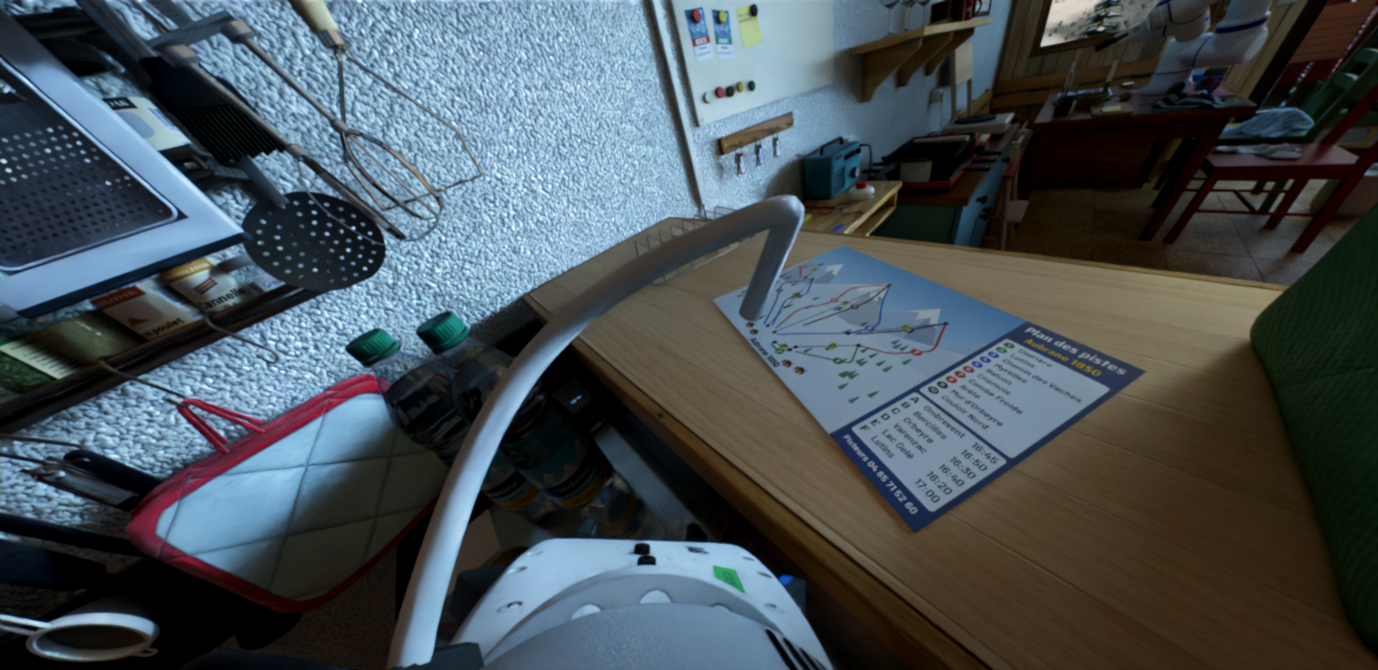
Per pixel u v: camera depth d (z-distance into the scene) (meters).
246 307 0.257
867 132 1.214
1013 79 2.678
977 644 0.106
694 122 0.654
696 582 0.056
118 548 0.243
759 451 0.193
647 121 0.582
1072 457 0.144
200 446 0.321
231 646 0.381
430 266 0.426
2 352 0.197
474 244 0.455
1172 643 0.093
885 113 1.281
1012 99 2.724
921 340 0.228
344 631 0.472
